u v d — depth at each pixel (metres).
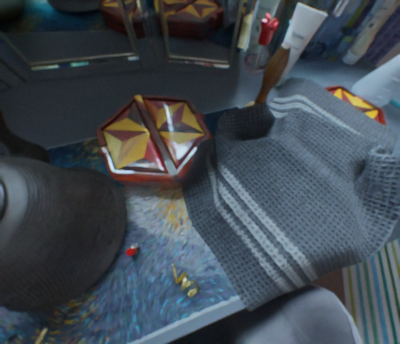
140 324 0.209
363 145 0.268
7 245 0.127
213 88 0.385
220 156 0.266
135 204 0.269
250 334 0.303
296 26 0.301
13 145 0.190
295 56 0.333
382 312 0.824
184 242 0.250
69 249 0.168
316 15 0.276
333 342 0.212
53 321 0.207
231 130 0.305
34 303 0.185
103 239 0.209
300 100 0.316
